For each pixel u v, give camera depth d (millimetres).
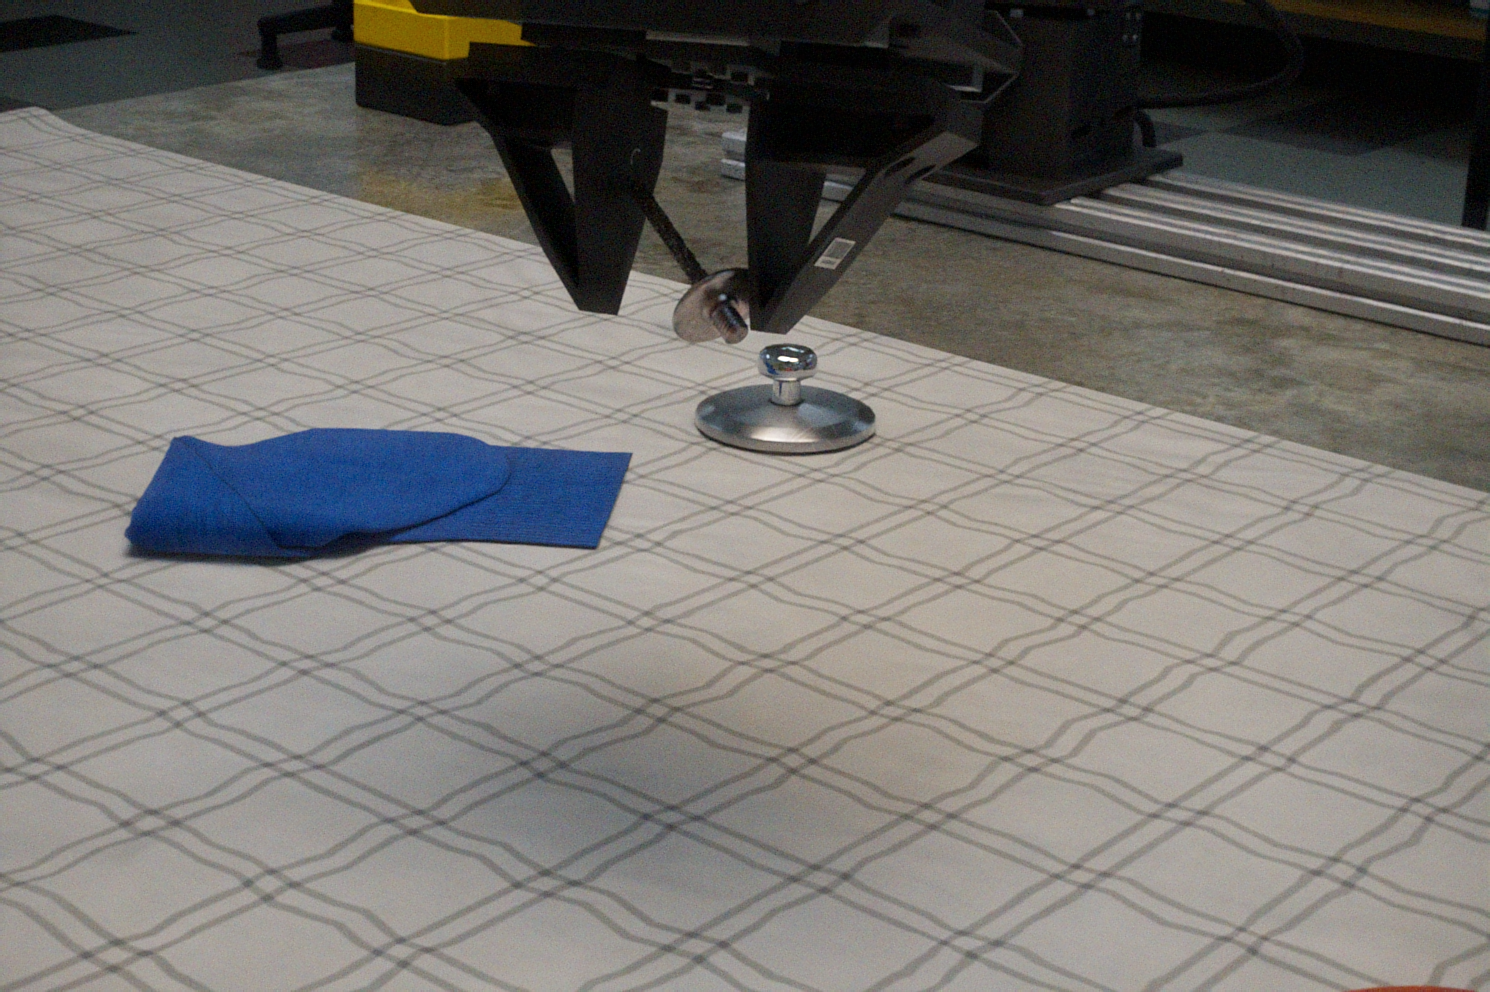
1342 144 5057
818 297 575
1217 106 5367
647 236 1113
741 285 565
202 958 541
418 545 765
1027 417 895
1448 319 1002
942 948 555
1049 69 1105
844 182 1179
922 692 678
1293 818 617
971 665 696
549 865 584
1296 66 1120
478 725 651
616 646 700
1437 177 4813
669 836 599
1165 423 894
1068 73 1102
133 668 677
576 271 582
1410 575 767
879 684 682
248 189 1166
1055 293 1049
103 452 832
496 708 661
